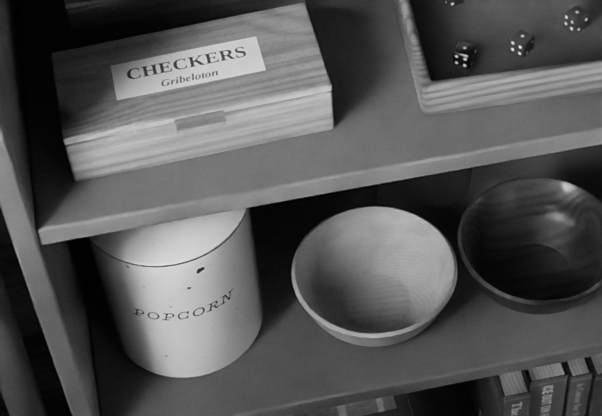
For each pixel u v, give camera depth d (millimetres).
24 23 1319
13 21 1281
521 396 1587
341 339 1434
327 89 1179
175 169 1199
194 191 1183
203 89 1181
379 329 1468
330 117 1205
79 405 1356
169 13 1282
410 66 1250
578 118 1210
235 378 1450
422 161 1191
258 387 1442
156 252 1309
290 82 1181
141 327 1396
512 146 1197
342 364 1454
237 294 1394
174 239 1312
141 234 1315
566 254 1511
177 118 1166
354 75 1254
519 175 1593
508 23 1273
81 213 1176
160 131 1173
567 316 1474
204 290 1353
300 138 1213
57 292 1250
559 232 1518
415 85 1234
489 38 1263
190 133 1183
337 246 1505
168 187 1188
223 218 1328
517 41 1238
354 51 1272
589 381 1606
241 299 1407
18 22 1325
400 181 1597
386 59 1264
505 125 1209
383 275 1510
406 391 1448
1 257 1685
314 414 1612
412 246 1500
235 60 1199
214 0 1280
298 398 1432
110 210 1176
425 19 1282
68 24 1314
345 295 1497
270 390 1440
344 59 1267
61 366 1304
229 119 1180
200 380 1451
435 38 1266
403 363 1451
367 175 1191
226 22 1229
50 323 1254
